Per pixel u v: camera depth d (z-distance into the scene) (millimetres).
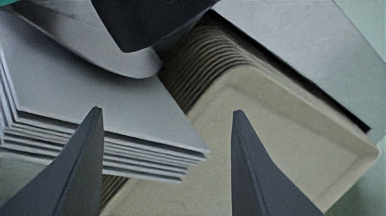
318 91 739
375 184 1427
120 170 323
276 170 110
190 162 356
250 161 114
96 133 127
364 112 718
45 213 93
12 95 254
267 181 106
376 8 1587
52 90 271
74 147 115
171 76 443
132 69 345
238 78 434
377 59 629
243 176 118
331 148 657
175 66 444
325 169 697
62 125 263
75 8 350
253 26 462
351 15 1646
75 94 286
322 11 499
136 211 516
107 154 309
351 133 619
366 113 724
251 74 429
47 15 324
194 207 574
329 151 661
